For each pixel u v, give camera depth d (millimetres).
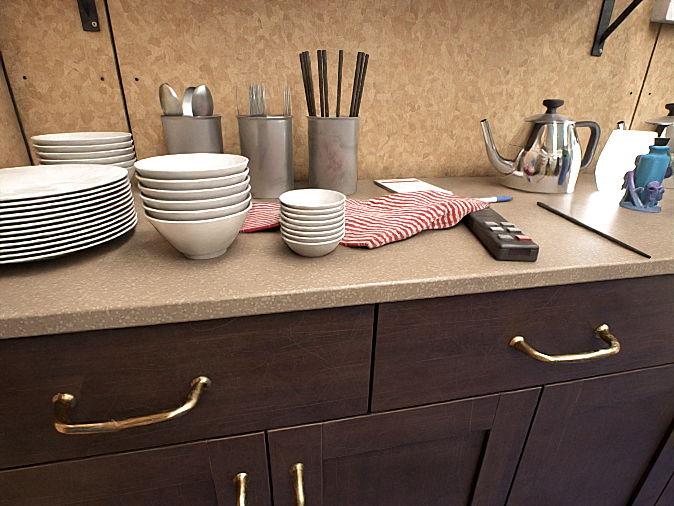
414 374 429
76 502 410
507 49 799
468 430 492
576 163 711
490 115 851
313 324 372
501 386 470
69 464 378
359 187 750
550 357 411
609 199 689
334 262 399
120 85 683
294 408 411
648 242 473
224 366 369
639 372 523
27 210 341
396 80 777
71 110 677
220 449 413
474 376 452
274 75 725
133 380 354
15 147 651
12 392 332
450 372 440
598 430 575
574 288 429
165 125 590
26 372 328
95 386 348
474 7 751
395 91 785
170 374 360
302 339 376
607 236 481
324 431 436
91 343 330
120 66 666
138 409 368
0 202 329
